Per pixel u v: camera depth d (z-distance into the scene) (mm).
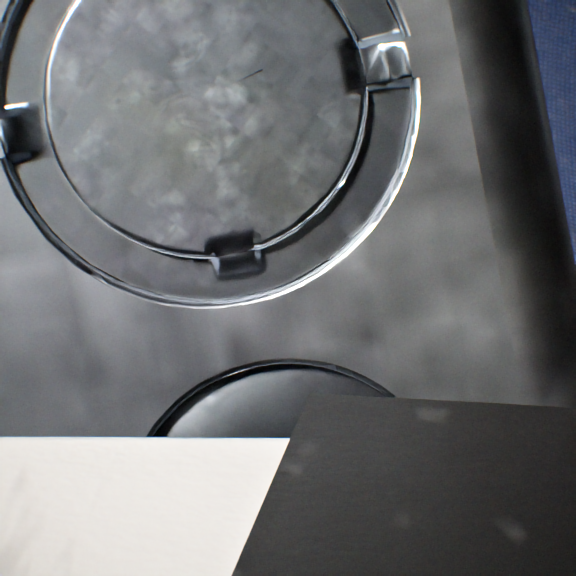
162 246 107
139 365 108
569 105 434
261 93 106
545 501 51
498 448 56
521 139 107
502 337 107
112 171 106
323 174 106
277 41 105
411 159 106
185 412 109
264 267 108
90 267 108
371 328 107
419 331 107
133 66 106
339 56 105
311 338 107
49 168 108
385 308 107
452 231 106
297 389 109
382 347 107
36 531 52
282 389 109
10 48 107
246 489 56
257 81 106
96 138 106
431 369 107
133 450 59
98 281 107
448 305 107
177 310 107
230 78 106
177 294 108
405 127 107
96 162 106
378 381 107
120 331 107
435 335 107
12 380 108
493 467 54
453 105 106
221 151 106
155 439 60
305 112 106
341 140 106
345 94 106
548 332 108
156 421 108
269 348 107
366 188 107
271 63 106
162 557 50
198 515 53
